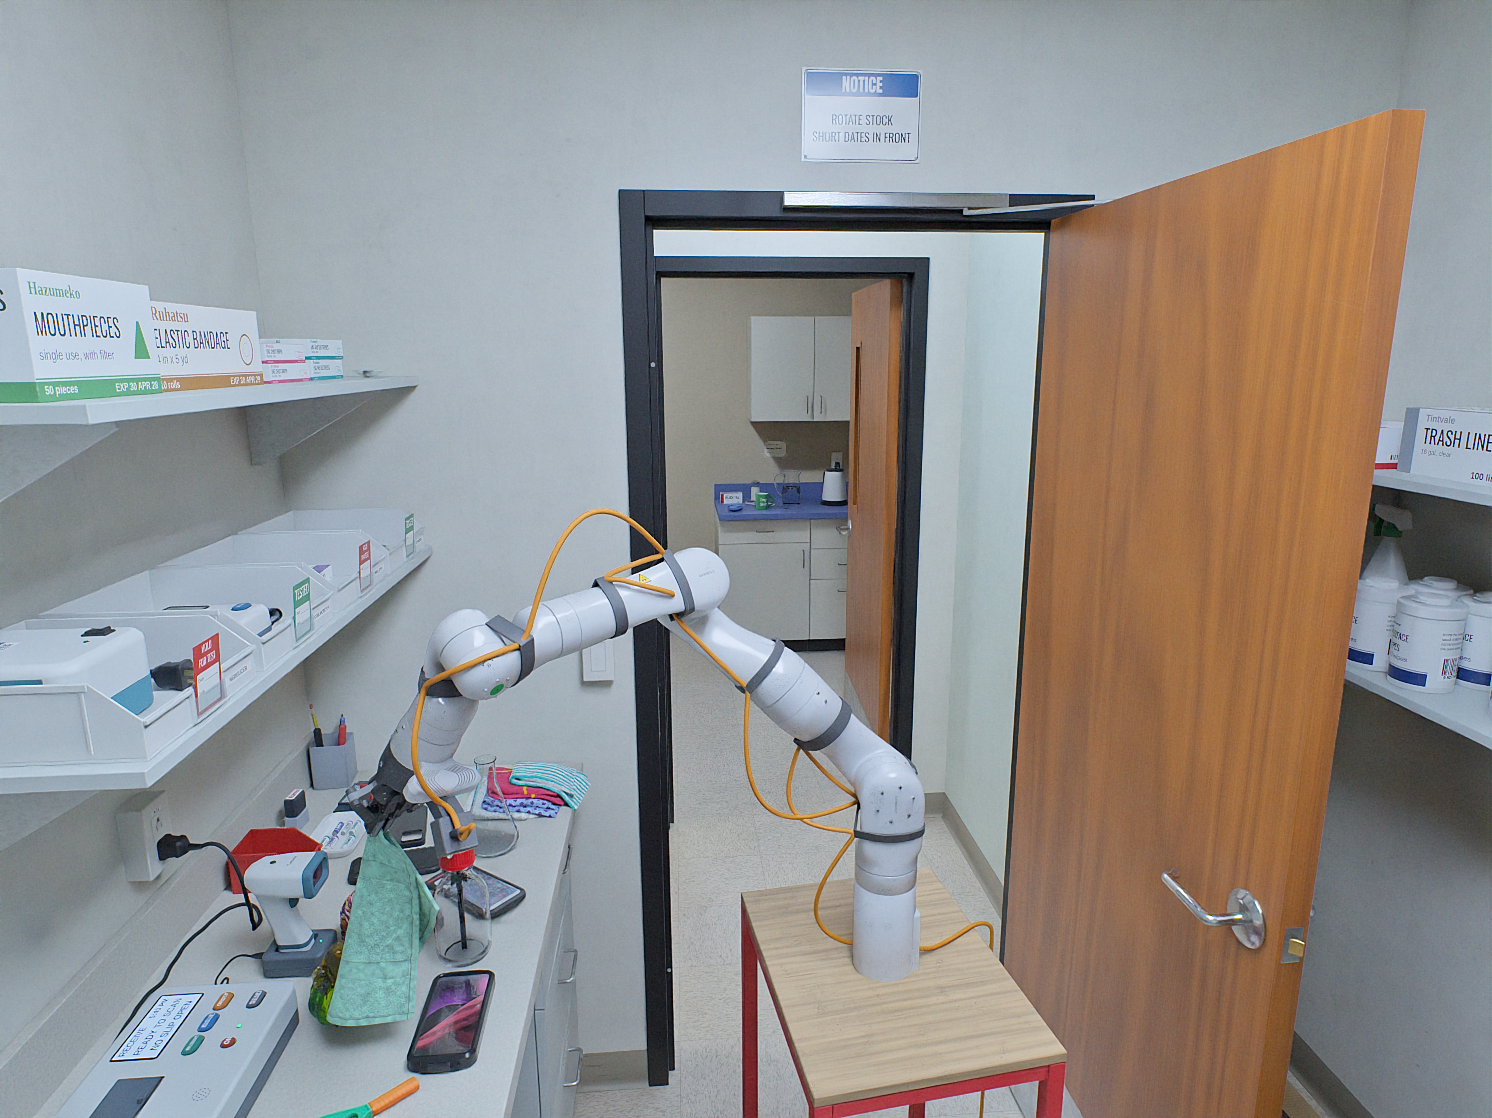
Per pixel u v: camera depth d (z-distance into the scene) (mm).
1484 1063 1793
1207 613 1422
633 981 2253
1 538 1121
